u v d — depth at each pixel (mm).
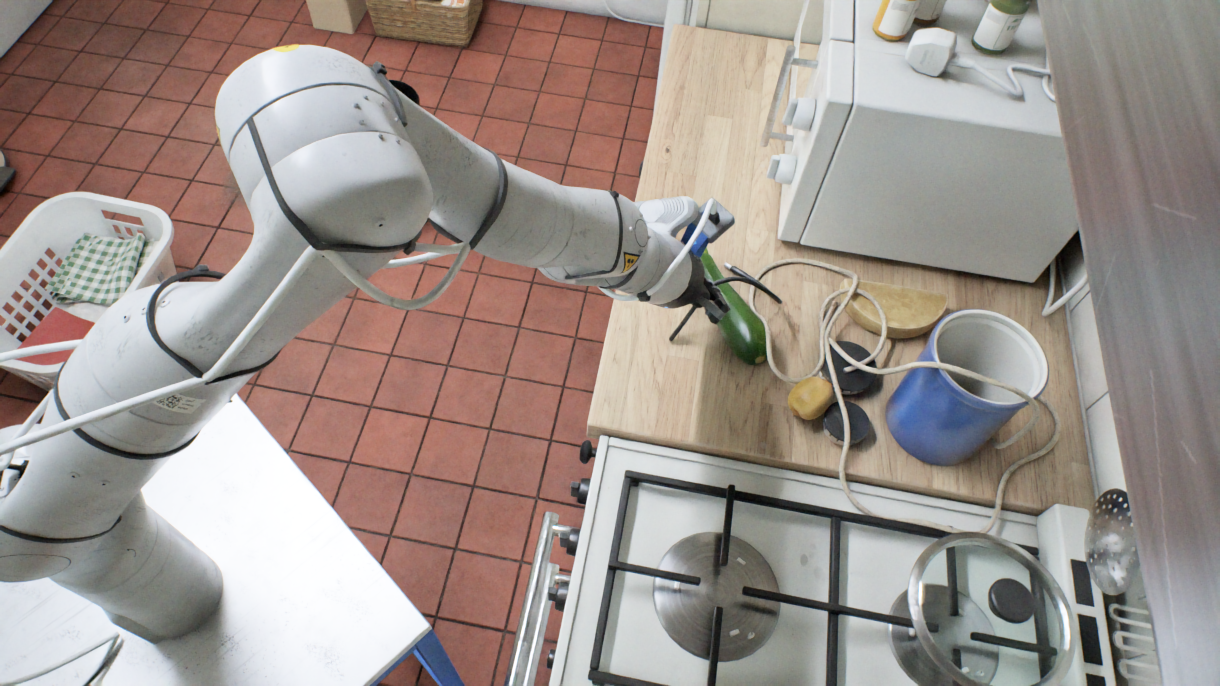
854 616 864
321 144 385
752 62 1365
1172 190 111
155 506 926
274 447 971
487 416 1997
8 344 1926
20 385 1997
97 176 2376
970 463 976
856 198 1041
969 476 967
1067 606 788
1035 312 1103
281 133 388
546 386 2049
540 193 578
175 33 2735
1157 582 100
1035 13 1022
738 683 852
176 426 507
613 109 2612
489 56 2730
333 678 834
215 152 2445
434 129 503
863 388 1004
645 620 884
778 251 1144
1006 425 1006
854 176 1011
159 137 2471
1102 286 124
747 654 867
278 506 931
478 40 2773
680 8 2086
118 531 700
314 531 917
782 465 981
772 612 890
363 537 1822
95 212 2026
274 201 387
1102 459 963
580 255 641
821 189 1042
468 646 1704
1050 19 161
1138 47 126
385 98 429
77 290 1949
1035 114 919
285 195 384
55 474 531
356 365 2062
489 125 2551
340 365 2060
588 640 870
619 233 668
